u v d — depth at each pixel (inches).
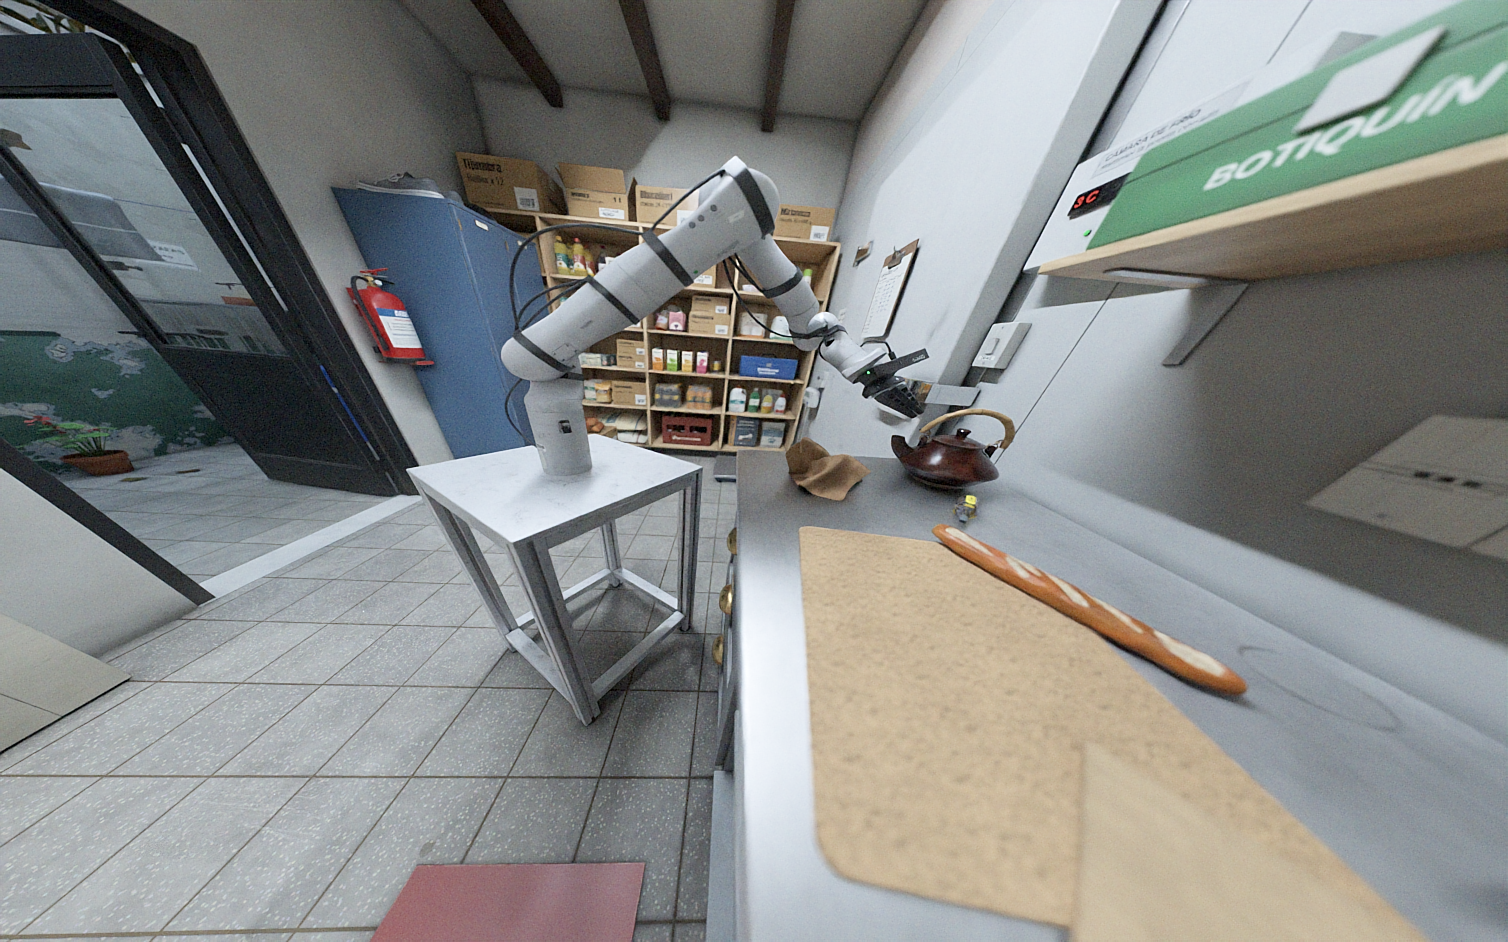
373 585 45.79
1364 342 11.90
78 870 21.24
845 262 74.01
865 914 5.36
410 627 39.93
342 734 29.21
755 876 5.66
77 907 19.96
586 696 28.82
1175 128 16.14
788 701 8.53
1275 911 5.54
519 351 18.75
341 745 28.45
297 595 43.20
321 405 57.68
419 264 54.30
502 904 21.12
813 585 12.66
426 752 28.43
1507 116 6.43
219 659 34.61
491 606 32.37
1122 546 18.31
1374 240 9.97
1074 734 8.15
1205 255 12.17
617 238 81.47
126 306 51.84
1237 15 16.03
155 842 22.58
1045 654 10.39
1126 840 6.24
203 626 38.03
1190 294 16.64
